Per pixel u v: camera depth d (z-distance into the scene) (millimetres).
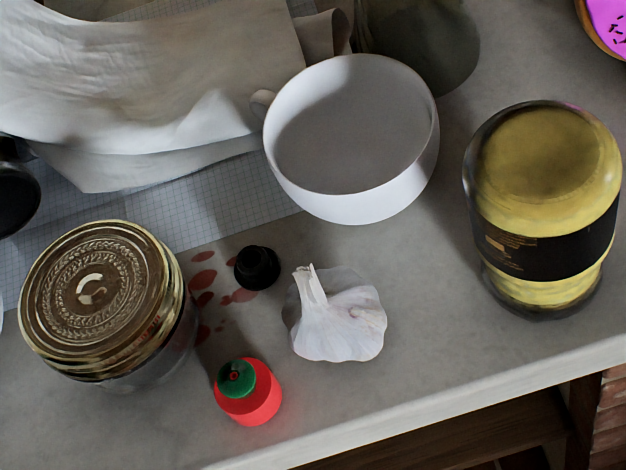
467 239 507
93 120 571
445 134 549
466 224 513
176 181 581
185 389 501
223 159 581
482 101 555
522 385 475
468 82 566
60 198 598
